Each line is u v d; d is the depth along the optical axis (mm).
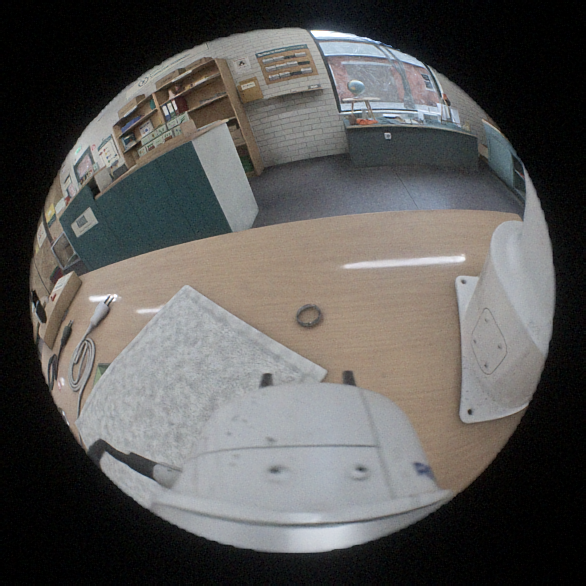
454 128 1717
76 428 153
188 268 304
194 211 1513
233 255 294
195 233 1662
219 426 58
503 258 94
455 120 1827
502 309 86
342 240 260
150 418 159
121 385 189
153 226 1636
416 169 2084
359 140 2091
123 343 240
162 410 165
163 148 1170
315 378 160
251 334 200
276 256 269
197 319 228
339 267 233
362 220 277
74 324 316
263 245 291
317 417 54
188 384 179
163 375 189
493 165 1708
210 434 56
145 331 237
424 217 254
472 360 122
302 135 2676
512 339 77
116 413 165
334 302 206
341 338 181
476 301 123
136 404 170
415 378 143
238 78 2044
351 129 2011
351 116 1930
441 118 1747
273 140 2766
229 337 203
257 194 2429
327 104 2293
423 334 163
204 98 2245
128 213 1541
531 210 58
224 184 1538
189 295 257
